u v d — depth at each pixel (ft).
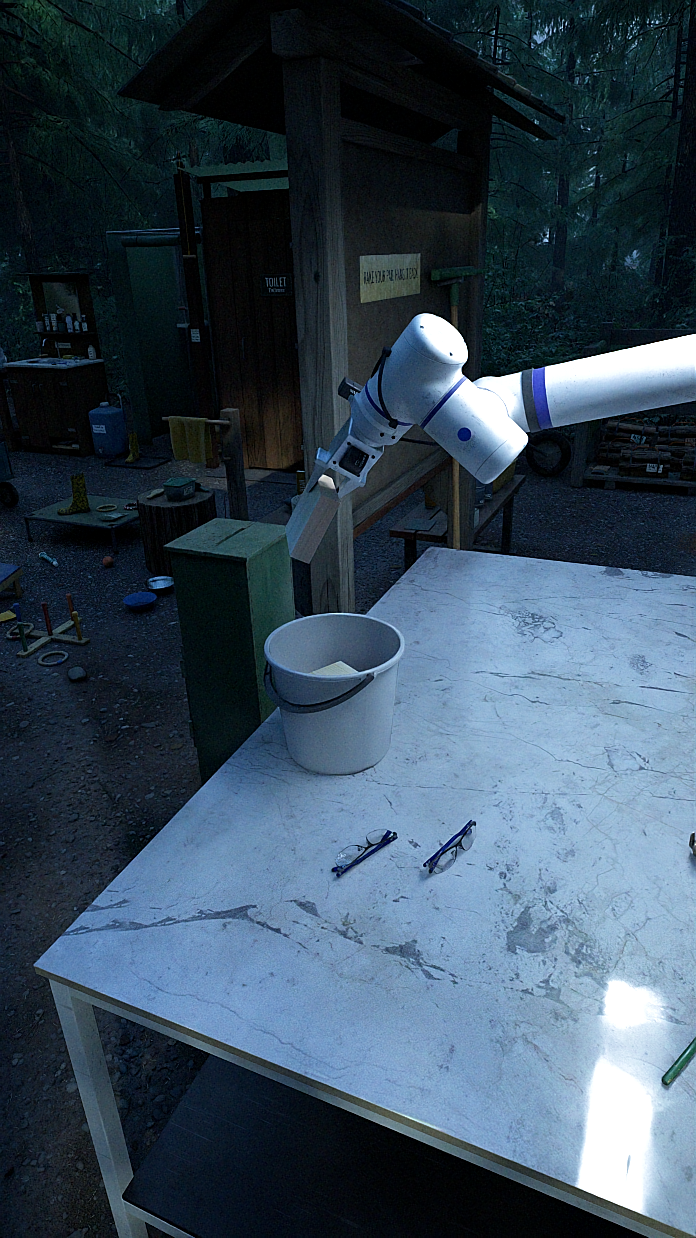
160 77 5.930
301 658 5.417
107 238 22.242
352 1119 4.860
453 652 6.534
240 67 6.356
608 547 16.012
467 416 3.742
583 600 7.415
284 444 21.813
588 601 7.391
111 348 36.586
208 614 6.340
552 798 4.766
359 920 3.940
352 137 6.317
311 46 5.509
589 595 7.517
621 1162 2.871
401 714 5.681
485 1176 4.542
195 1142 4.763
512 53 49.206
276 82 6.897
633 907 3.966
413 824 4.587
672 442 19.840
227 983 3.623
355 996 3.539
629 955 3.700
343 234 6.284
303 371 6.588
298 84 5.693
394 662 4.776
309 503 4.491
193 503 14.731
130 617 13.587
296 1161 4.646
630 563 15.178
